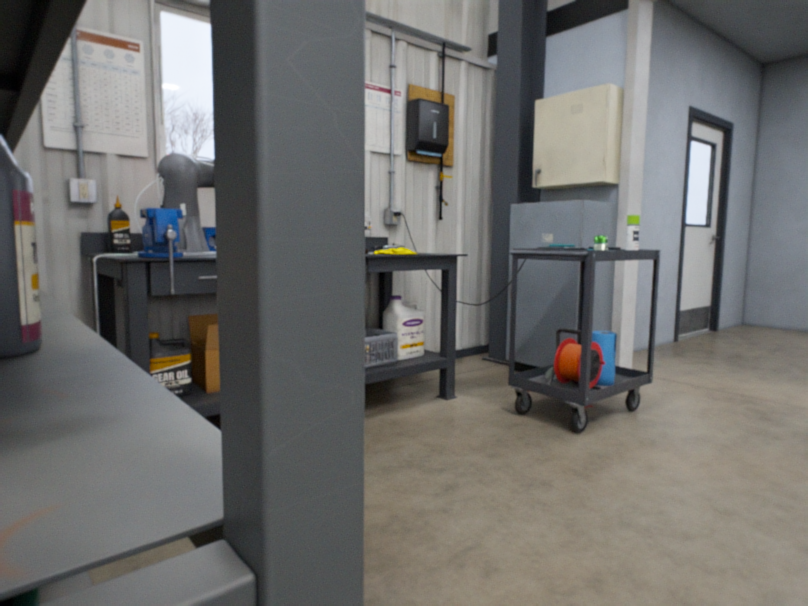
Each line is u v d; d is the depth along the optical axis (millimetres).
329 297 216
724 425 2693
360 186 221
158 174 2293
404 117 3628
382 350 2849
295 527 216
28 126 2307
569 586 1420
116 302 2589
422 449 2344
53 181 2398
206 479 290
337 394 223
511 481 2039
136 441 343
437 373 3694
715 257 5520
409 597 1370
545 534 1672
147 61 2600
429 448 2356
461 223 4074
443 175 3823
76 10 663
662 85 4384
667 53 4391
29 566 212
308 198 206
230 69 207
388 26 3497
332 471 225
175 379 2230
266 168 194
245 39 195
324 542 226
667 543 1628
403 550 1578
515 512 1806
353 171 218
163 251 2000
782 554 1577
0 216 557
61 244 2439
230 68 207
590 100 3417
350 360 226
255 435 209
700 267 5341
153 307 2718
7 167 562
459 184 4038
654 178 4438
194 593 202
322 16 203
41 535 234
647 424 2697
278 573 213
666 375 3703
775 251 5795
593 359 2623
